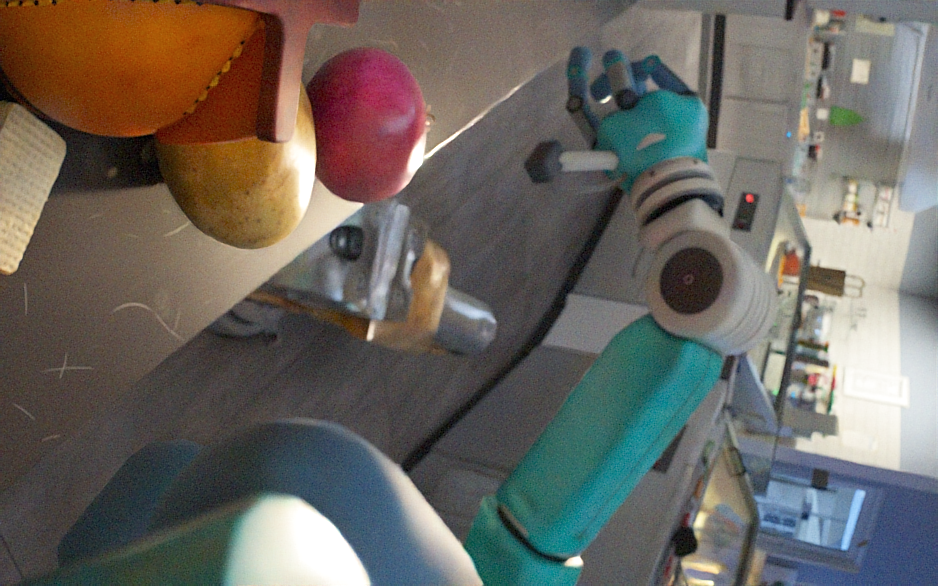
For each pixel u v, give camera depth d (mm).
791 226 5040
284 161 308
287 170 313
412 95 378
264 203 312
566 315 3860
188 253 353
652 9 5050
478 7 581
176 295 350
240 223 313
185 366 1698
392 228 1315
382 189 389
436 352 2178
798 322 4451
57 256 286
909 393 6923
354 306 1274
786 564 6996
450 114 569
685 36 6210
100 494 80
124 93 224
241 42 230
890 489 6202
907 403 6783
